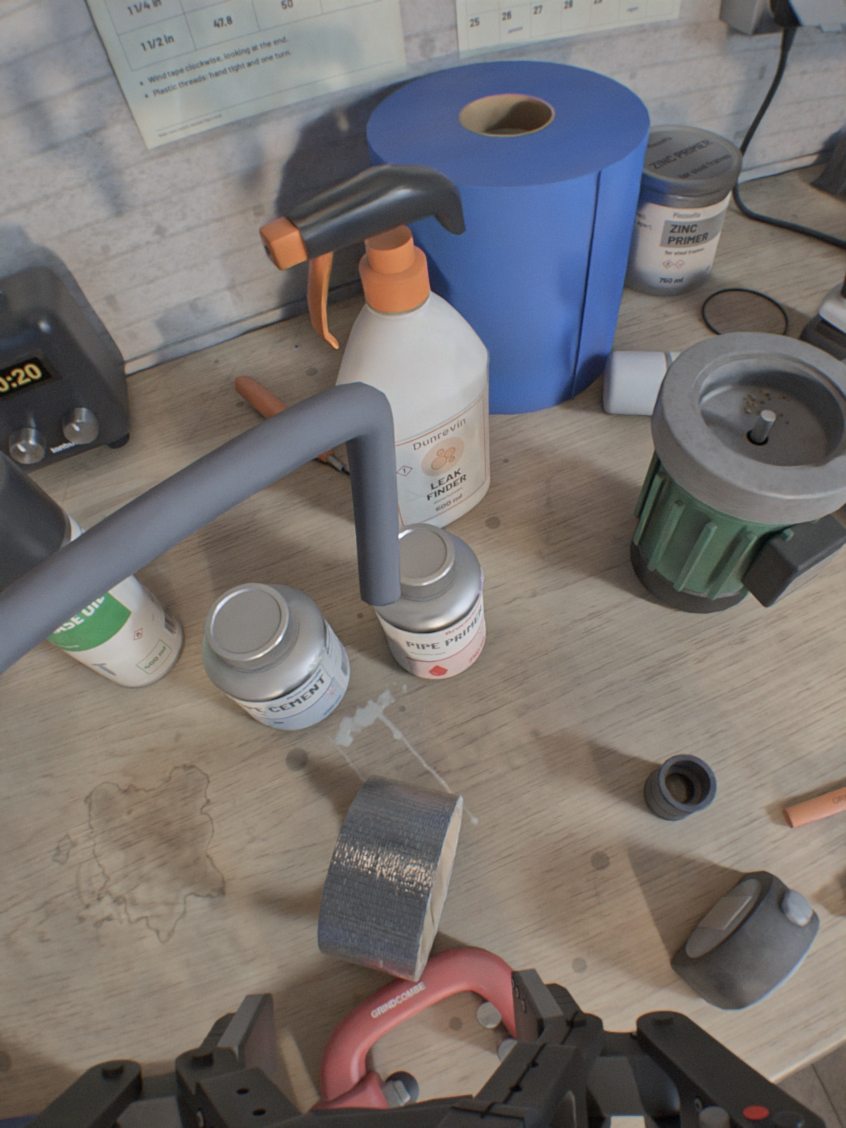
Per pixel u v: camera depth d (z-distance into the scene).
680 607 0.430
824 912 0.340
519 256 0.403
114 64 0.390
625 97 0.409
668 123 0.592
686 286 0.584
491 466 0.512
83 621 0.358
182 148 0.459
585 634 0.436
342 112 0.482
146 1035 0.336
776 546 0.334
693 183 0.488
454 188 0.290
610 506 0.484
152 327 0.575
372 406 0.053
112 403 0.509
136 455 0.550
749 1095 0.097
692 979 0.306
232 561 0.488
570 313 0.454
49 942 0.364
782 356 0.332
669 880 0.358
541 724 0.408
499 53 0.484
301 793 0.400
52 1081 0.324
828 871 0.350
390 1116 0.105
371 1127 0.102
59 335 0.440
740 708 0.402
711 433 0.311
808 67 0.582
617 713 0.408
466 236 0.396
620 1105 0.124
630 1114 0.123
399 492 0.426
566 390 0.526
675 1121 0.119
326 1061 0.304
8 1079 0.324
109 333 0.562
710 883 0.355
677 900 0.352
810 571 0.344
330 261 0.289
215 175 0.486
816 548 0.331
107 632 0.378
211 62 0.415
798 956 0.277
